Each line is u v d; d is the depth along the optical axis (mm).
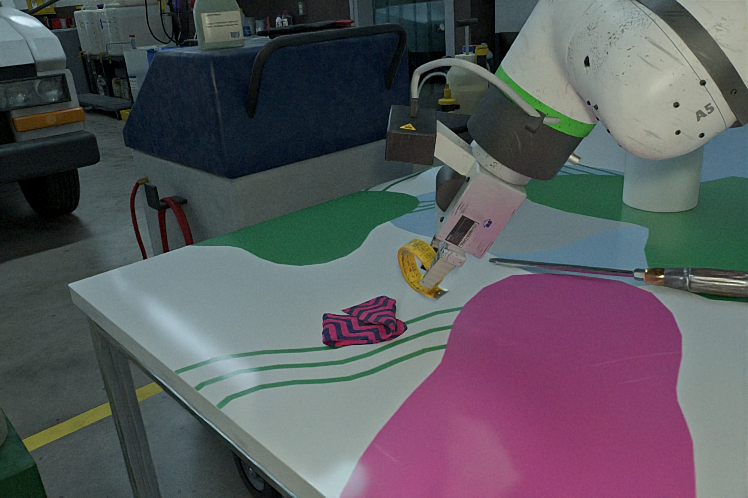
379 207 1151
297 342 723
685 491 477
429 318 753
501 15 4681
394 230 1036
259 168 1417
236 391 640
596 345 674
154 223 1794
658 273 775
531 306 764
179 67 1380
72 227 4003
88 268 3345
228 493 1746
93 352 2518
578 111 552
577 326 713
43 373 2397
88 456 1932
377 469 522
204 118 1364
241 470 1726
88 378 2342
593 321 721
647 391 594
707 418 553
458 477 507
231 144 1357
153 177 1699
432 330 727
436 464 523
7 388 2317
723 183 1143
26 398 2248
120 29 7516
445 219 639
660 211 1028
